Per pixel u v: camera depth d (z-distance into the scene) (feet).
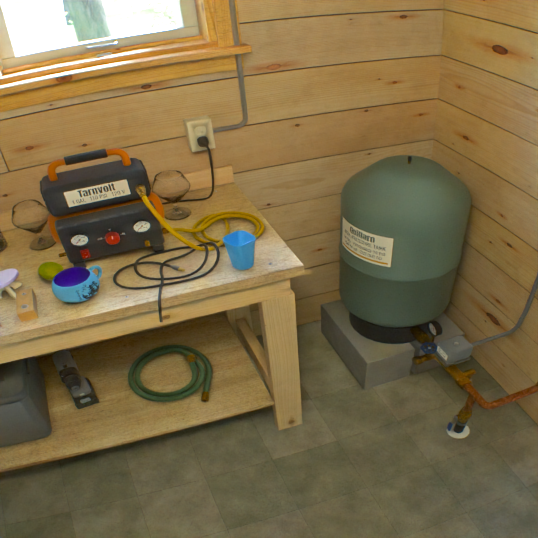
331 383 6.881
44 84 4.257
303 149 5.770
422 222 5.027
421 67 5.476
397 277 5.565
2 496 5.636
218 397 5.938
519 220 5.316
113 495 5.660
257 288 4.536
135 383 6.167
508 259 5.707
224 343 6.638
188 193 5.562
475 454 5.822
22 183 4.989
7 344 4.078
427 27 5.143
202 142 5.080
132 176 4.330
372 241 5.352
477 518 5.144
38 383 5.764
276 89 5.170
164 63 4.481
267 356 5.295
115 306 4.131
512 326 6.020
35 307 4.102
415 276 5.533
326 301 7.640
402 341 6.521
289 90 5.221
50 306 4.174
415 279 5.553
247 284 4.367
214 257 4.589
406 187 5.038
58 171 5.035
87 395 5.862
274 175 5.890
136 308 4.163
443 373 6.881
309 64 5.081
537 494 5.288
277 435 6.263
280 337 5.086
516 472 5.559
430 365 6.881
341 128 5.729
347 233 5.610
